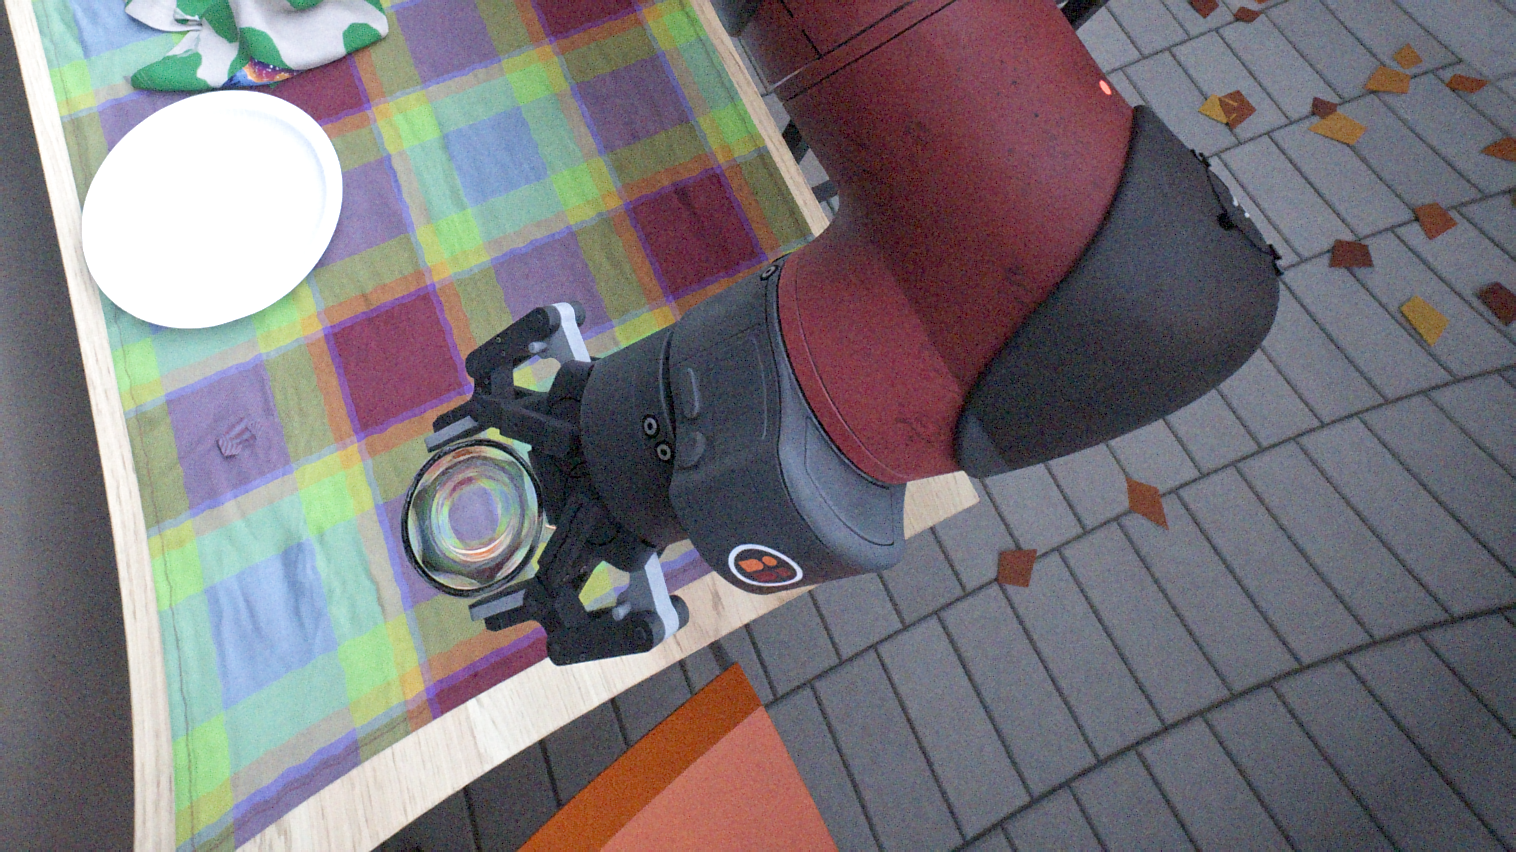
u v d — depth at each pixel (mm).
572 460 392
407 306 796
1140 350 246
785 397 294
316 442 750
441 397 768
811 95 276
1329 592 1415
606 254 821
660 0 928
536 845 889
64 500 843
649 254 823
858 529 283
